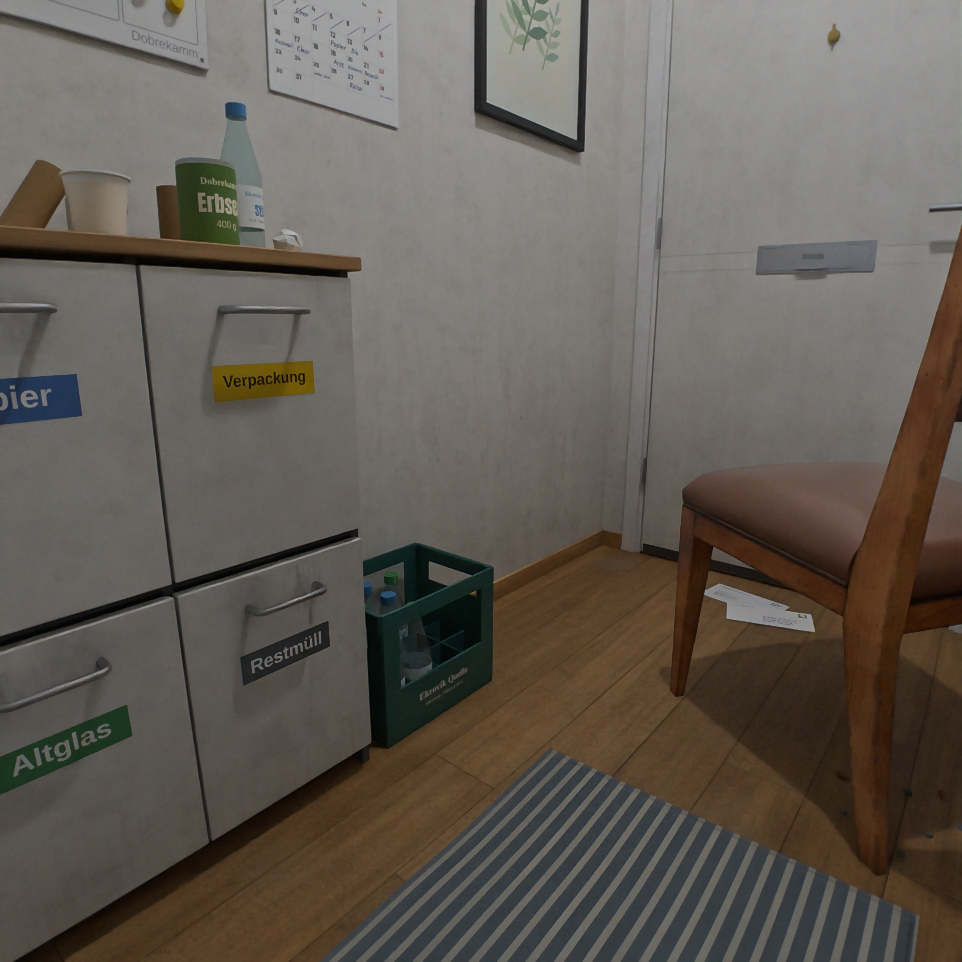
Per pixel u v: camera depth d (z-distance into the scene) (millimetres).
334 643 987
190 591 792
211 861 894
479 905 827
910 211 1492
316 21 1083
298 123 1096
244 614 853
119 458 696
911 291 1523
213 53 962
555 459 1928
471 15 1368
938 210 1408
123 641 731
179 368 732
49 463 642
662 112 1830
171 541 758
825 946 760
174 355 725
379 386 1342
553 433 1896
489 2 1393
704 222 1817
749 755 1132
